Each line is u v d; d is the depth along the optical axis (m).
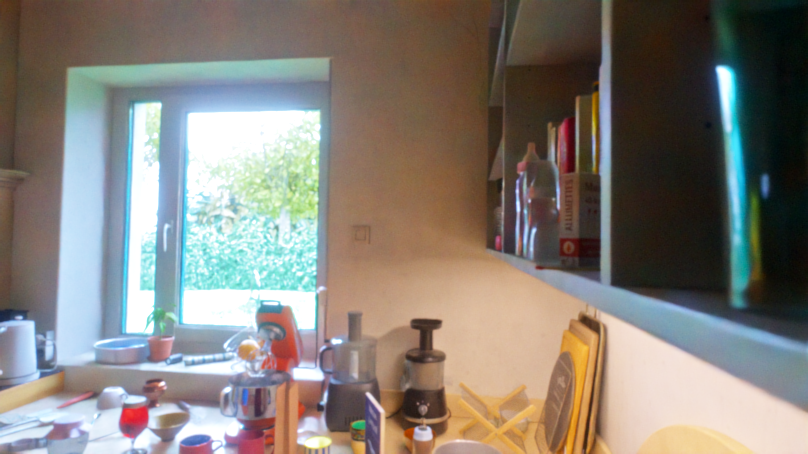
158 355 2.146
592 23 0.833
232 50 2.055
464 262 1.882
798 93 0.263
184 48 2.088
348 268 1.948
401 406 1.834
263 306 1.753
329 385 1.712
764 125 0.265
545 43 0.920
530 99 1.033
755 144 0.265
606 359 1.434
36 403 1.920
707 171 0.268
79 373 2.071
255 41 2.042
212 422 1.754
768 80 0.266
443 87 1.919
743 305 0.196
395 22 1.957
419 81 1.934
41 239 2.154
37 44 2.194
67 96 2.172
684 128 0.271
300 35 2.014
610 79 0.278
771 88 0.265
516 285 1.850
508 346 1.846
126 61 2.126
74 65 2.162
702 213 0.268
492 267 1.866
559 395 1.573
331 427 1.675
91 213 2.319
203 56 2.073
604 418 1.447
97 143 2.351
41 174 2.166
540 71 1.033
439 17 1.932
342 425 1.671
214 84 2.367
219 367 2.074
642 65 0.275
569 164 0.777
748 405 0.720
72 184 2.204
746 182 0.265
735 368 0.146
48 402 1.933
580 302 1.761
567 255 0.502
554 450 1.493
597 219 0.502
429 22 1.937
